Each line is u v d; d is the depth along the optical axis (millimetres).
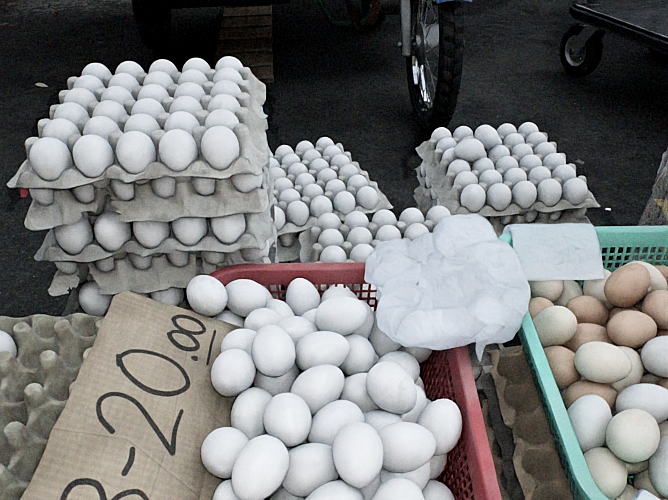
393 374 566
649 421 555
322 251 962
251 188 744
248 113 751
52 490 474
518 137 1249
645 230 786
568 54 2408
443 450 568
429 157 1275
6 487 549
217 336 670
